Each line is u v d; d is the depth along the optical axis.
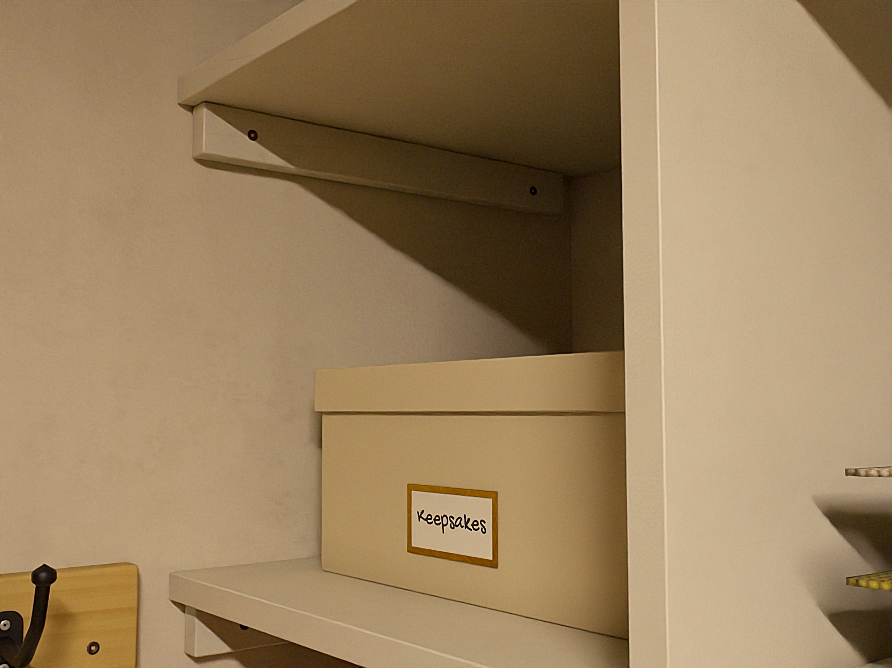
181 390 0.720
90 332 0.682
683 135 0.389
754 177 0.416
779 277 0.423
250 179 0.764
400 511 0.637
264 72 0.662
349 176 0.796
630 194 0.389
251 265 0.760
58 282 0.671
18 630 0.620
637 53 0.389
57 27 0.681
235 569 0.713
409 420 0.634
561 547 0.526
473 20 0.575
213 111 0.726
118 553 0.685
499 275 0.916
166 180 0.722
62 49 0.682
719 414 0.392
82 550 0.670
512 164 0.905
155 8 0.725
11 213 0.655
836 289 0.450
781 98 0.432
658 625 0.369
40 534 0.654
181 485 0.716
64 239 0.675
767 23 0.429
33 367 0.658
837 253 0.452
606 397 0.501
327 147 0.784
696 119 0.394
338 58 0.636
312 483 0.782
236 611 0.623
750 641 0.396
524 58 0.637
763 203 0.419
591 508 0.511
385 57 0.635
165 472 0.709
